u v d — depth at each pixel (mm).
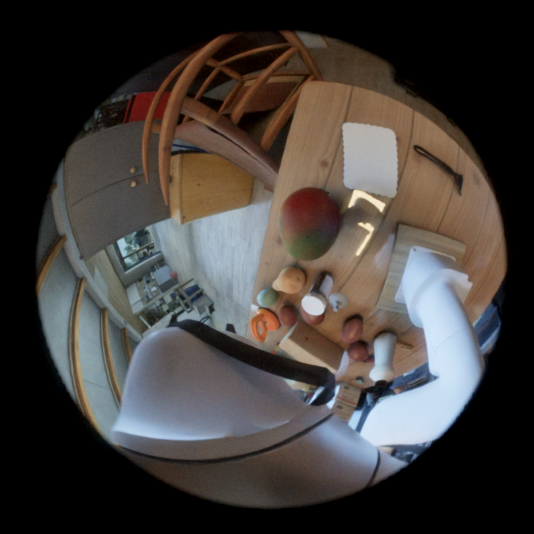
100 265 1673
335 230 189
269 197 1110
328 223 180
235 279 2007
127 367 980
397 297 208
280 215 217
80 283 505
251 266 1659
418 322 136
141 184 498
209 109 141
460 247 75
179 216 733
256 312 531
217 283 2455
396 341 229
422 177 97
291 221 197
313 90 104
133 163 358
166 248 4071
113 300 1909
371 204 189
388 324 254
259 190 1128
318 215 175
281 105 270
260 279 457
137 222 610
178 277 4513
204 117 153
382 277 230
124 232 544
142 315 4571
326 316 366
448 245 99
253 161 481
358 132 126
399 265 190
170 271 4694
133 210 541
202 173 677
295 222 193
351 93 73
